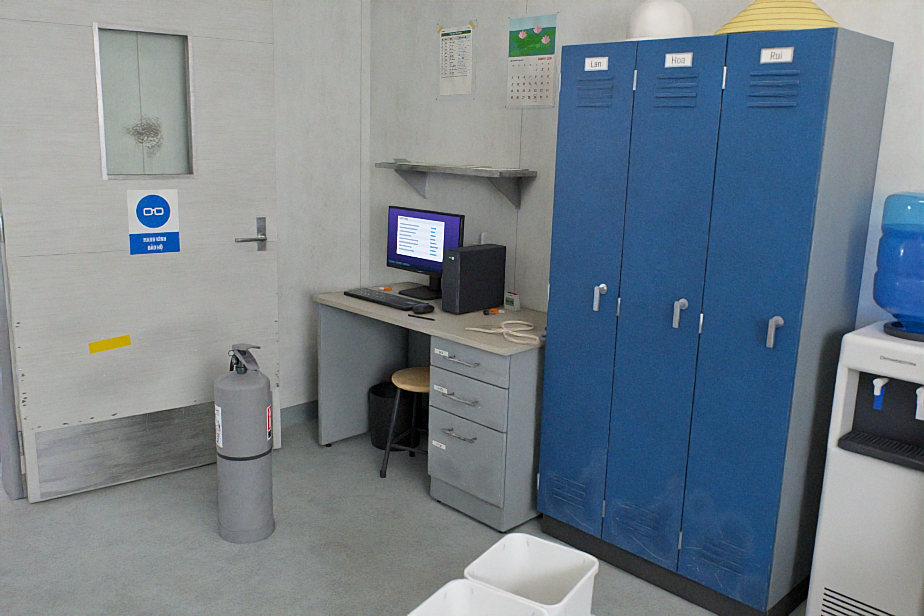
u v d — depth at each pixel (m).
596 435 2.807
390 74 4.007
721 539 2.508
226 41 3.318
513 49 3.418
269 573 2.763
